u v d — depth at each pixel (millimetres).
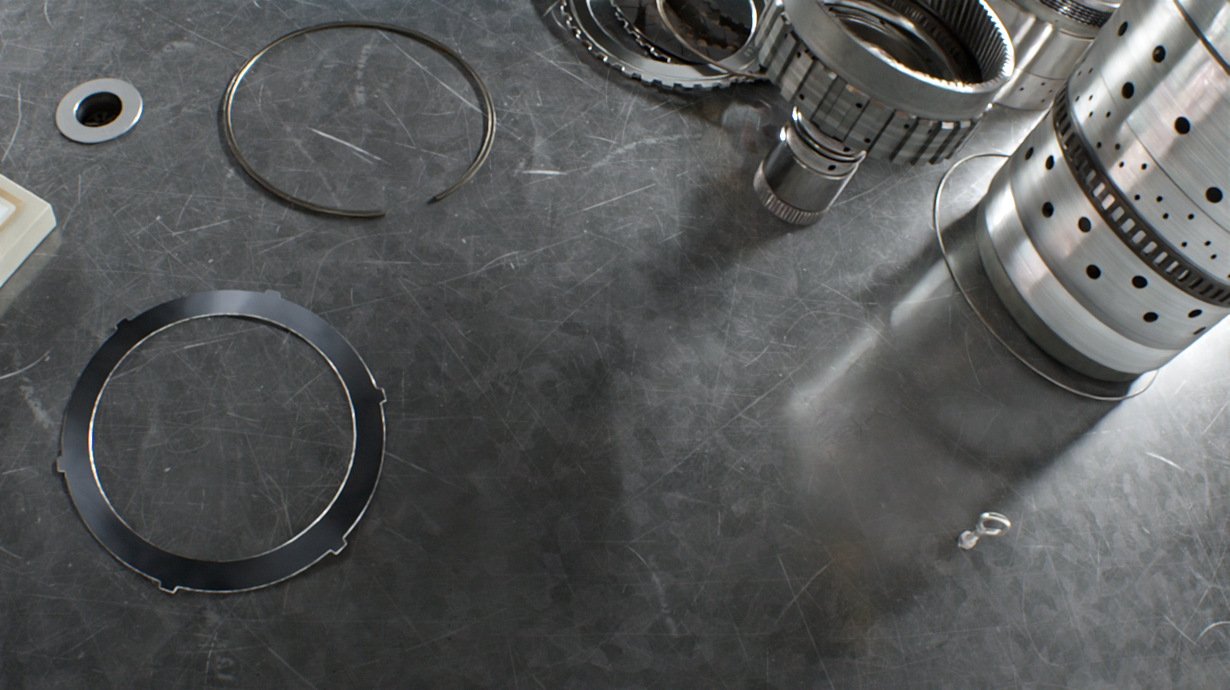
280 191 605
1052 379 720
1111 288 651
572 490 556
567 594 521
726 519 575
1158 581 646
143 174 584
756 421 619
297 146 633
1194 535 683
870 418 648
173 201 580
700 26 822
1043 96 913
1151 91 559
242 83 649
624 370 611
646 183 705
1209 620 641
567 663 500
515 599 511
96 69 619
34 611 424
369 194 628
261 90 651
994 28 602
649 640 520
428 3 749
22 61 603
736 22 841
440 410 559
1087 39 843
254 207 596
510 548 526
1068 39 837
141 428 496
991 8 839
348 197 622
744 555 565
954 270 755
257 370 537
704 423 607
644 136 731
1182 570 659
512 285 622
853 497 609
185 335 534
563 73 745
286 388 537
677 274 666
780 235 716
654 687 505
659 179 711
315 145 637
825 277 706
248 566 475
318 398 540
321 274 585
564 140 705
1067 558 633
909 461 638
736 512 579
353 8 722
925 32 655
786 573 566
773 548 573
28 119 579
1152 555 658
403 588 496
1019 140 892
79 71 613
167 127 610
